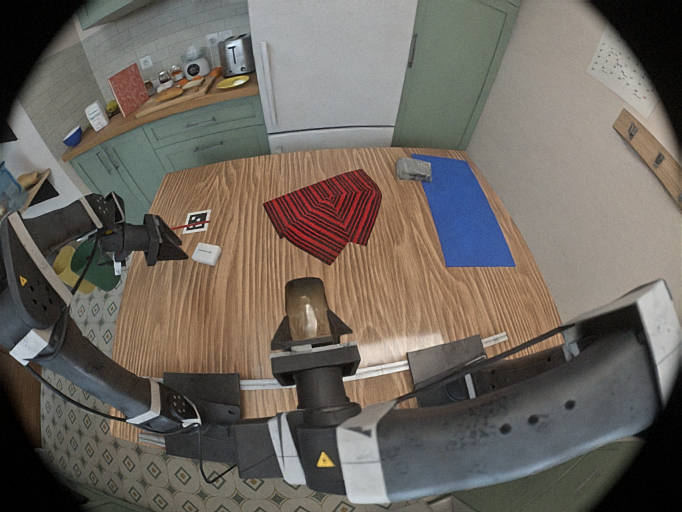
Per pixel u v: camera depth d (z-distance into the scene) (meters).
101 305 1.149
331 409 0.162
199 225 0.637
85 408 0.147
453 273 0.579
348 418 0.143
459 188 0.753
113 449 0.689
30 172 0.542
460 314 0.521
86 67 0.614
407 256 0.602
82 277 0.182
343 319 0.512
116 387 0.184
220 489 0.715
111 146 0.769
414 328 0.503
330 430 0.128
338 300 0.535
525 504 0.358
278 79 0.731
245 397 0.414
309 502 0.727
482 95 0.933
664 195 0.246
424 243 0.625
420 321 0.512
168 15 0.654
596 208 0.543
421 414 0.120
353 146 1.073
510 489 0.497
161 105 0.713
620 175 0.407
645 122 0.241
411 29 0.606
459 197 0.728
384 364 0.444
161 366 0.425
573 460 0.416
